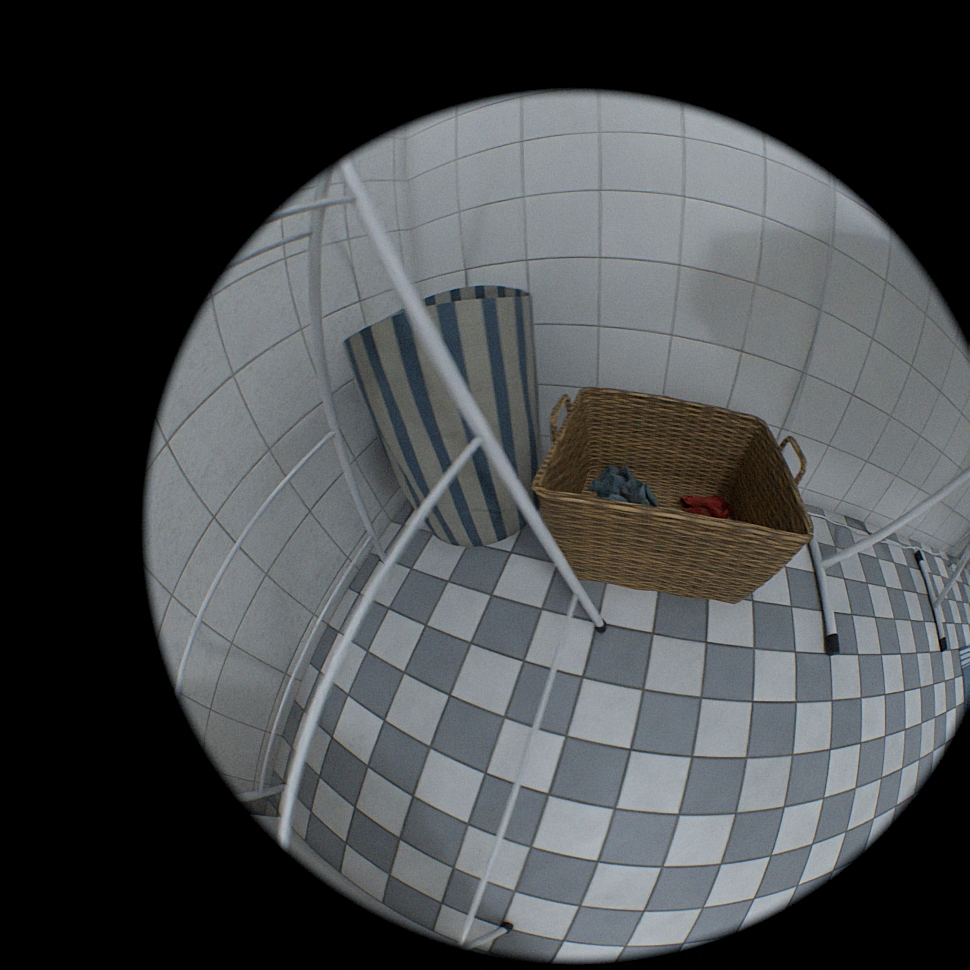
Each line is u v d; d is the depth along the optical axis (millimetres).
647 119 129
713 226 295
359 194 70
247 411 227
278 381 269
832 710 337
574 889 196
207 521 186
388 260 121
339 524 487
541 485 396
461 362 327
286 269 171
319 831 171
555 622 498
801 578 530
